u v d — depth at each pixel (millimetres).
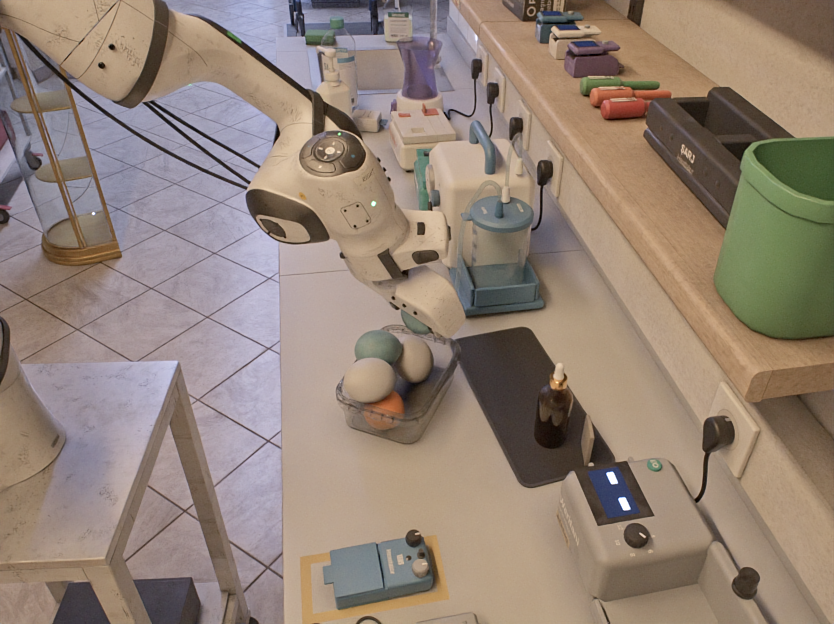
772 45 833
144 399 1134
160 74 720
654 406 1108
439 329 909
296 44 2434
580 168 749
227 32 790
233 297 2789
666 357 1032
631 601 822
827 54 747
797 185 532
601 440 1042
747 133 675
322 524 912
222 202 3376
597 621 807
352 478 972
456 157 1320
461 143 1370
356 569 834
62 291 2773
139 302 2738
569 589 854
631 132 787
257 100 846
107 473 1015
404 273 894
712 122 736
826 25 744
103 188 3434
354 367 981
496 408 1085
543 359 1180
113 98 731
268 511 2005
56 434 1042
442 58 2382
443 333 915
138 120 4081
